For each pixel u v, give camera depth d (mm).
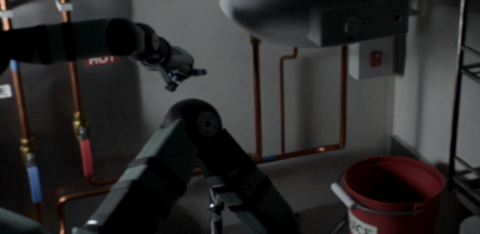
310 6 1385
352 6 1365
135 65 1725
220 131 1213
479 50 1607
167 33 1721
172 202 1148
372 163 1790
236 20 1488
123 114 1755
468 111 1680
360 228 1688
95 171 1786
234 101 1837
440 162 1823
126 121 1764
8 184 1731
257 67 1667
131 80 1731
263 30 1447
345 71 1740
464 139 1713
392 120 2002
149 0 1680
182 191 1159
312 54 1856
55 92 1686
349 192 1669
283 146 1903
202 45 1758
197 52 1760
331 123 1946
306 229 1918
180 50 1571
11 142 1697
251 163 1240
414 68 1863
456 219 1772
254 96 1697
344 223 1936
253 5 1430
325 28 1364
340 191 1679
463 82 1680
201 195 1904
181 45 1742
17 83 1596
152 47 1426
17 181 1735
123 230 1093
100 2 1644
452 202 1776
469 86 1661
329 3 1376
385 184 1808
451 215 1789
